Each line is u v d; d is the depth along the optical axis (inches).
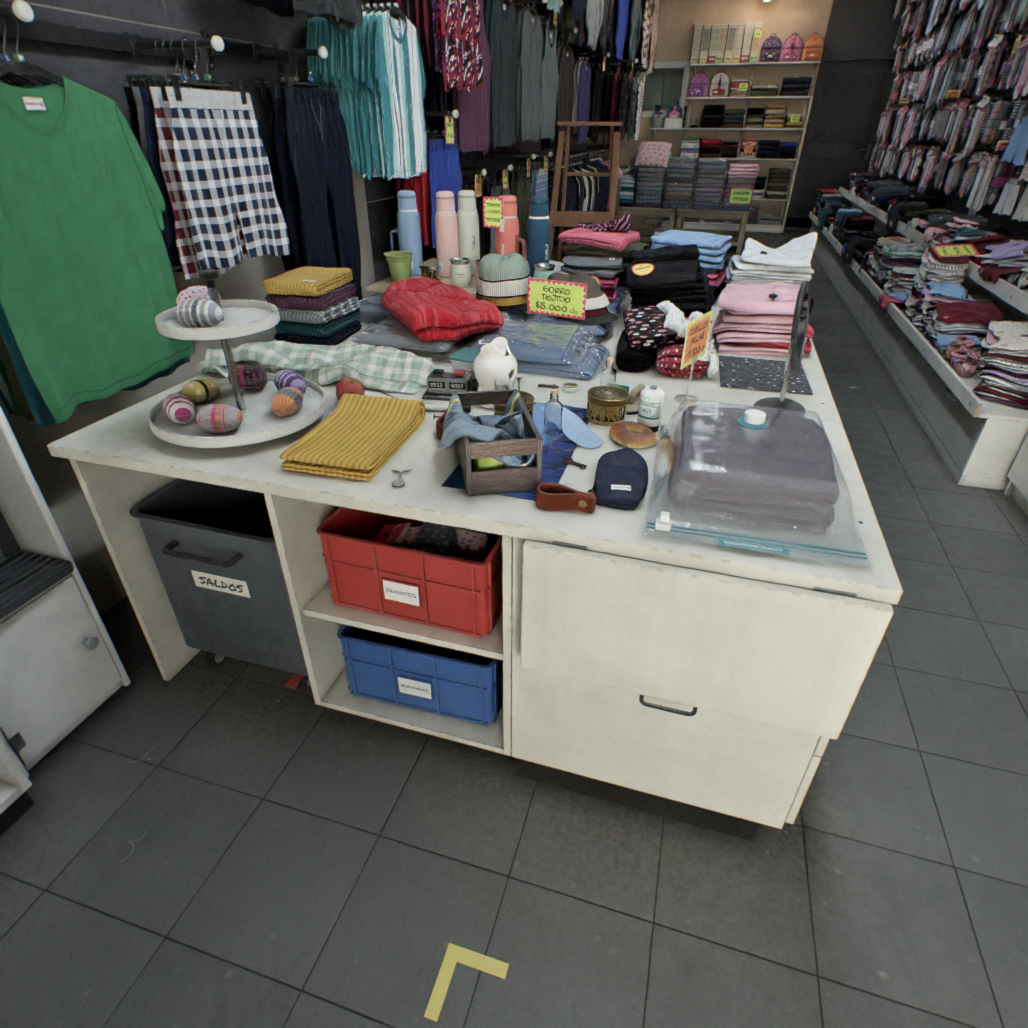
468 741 57.99
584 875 50.92
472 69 114.79
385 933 47.23
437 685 58.11
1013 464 101.50
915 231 181.69
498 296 81.80
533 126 170.59
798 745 46.20
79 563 73.35
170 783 57.83
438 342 70.33
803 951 46.40
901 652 72.77
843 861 52.06
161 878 50.61
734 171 284.76
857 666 39.09
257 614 60.66
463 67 111.37
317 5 74.01
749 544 39.86
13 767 51.91
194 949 46.40
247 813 55.35
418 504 44.58
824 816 55.41
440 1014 42.99
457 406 48.90
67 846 52.84
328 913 48.40
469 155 163.52
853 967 45.56
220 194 71.64
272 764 59.58
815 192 357.95
